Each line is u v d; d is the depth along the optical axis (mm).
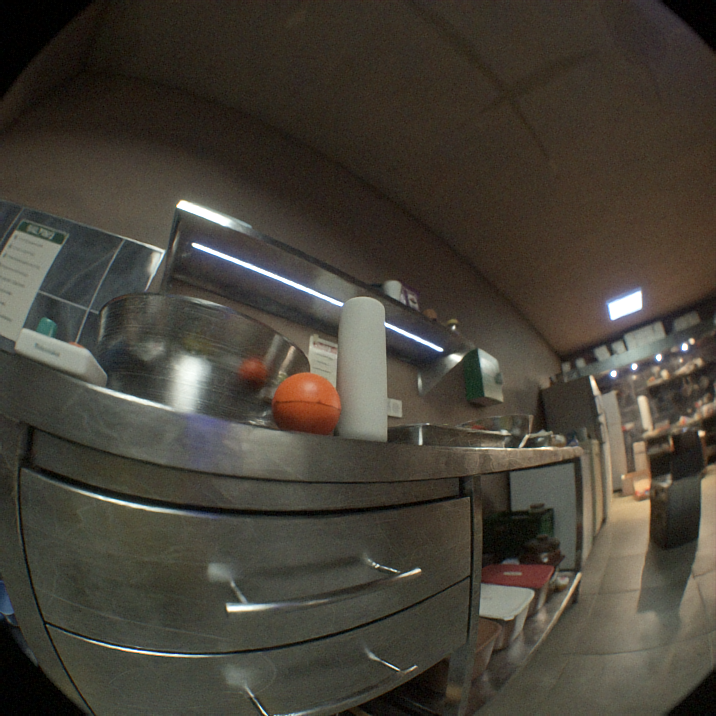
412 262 1917
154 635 94
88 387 129
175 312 261
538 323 3844
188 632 116
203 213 596
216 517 180
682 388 3120
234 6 476
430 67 1033
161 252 781
